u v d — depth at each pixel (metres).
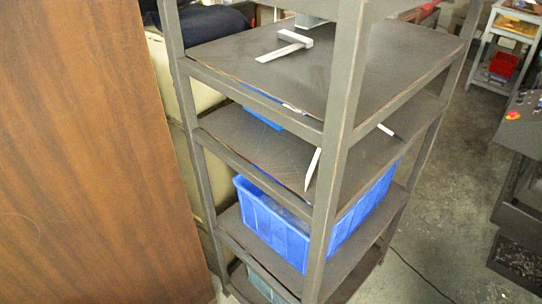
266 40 0.740
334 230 0.847
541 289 1.288
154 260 0.898
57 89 0.504
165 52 0.756
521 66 3.643
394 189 1.193
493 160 2.152
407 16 2.258
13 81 0.444
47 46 0.462
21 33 0.423
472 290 1.379
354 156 0.697
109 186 0.673
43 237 0.597
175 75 0.687
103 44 0.531
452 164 2.117
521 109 1.321
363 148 0.720
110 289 0.810
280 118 0.489
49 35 0.457
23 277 0.592
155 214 0.820
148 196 0.774
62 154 0.560
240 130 0.776
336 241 0.935
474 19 0.748
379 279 1.447
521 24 2.673
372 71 0.601
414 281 1.433
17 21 0.411
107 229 0.719
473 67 2.820
